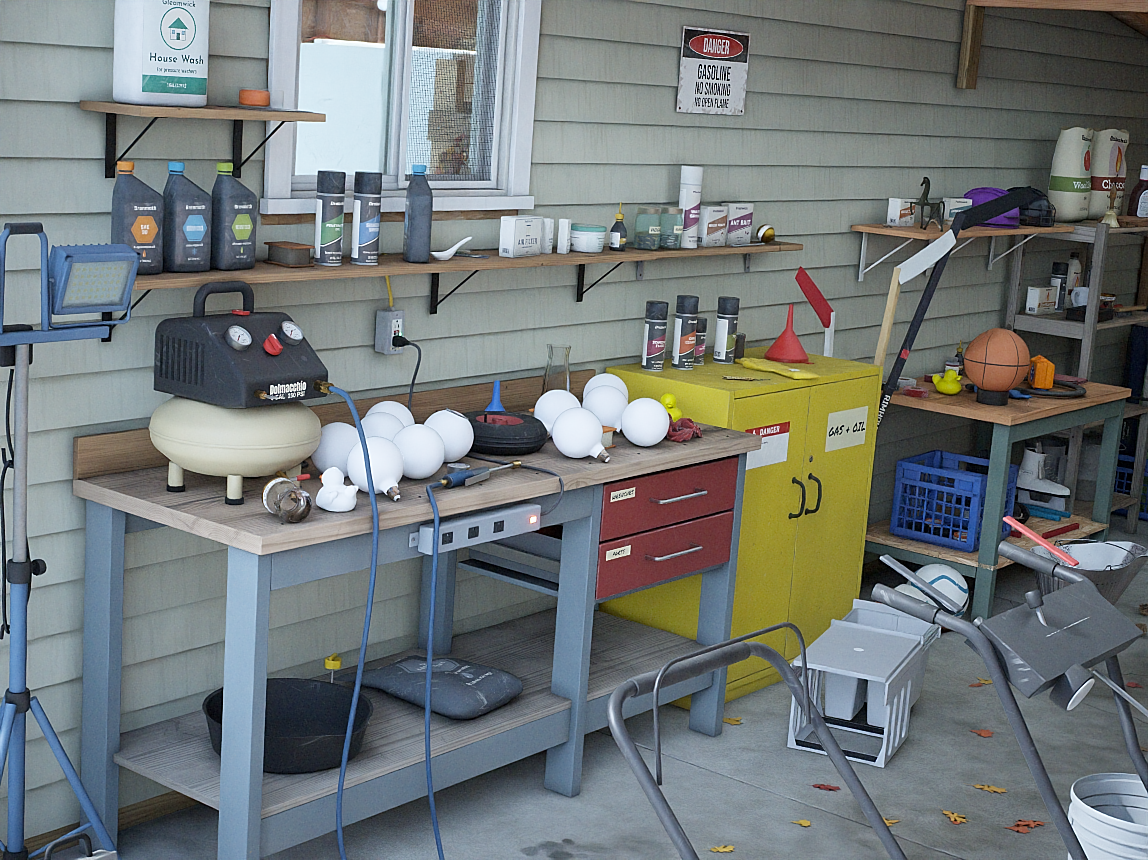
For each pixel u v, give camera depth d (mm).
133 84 3684
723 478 4863
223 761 3711
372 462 3882
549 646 4937
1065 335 7196
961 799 4743
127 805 4185
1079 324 7155
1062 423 6545
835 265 6260
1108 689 5732
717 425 5094
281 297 4283
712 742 5024
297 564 3666
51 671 3952
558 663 4544
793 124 5896
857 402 5637
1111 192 7187
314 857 4125
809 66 5925
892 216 6376
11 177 3662
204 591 4257
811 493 5512
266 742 3891
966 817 4626
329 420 4447
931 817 4612
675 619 5259
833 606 5749
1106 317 7298
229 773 3703
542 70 4874
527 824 4390
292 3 4122
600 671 4761
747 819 4515
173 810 4312
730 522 4930
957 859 4366
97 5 3751
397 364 4640
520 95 4790
